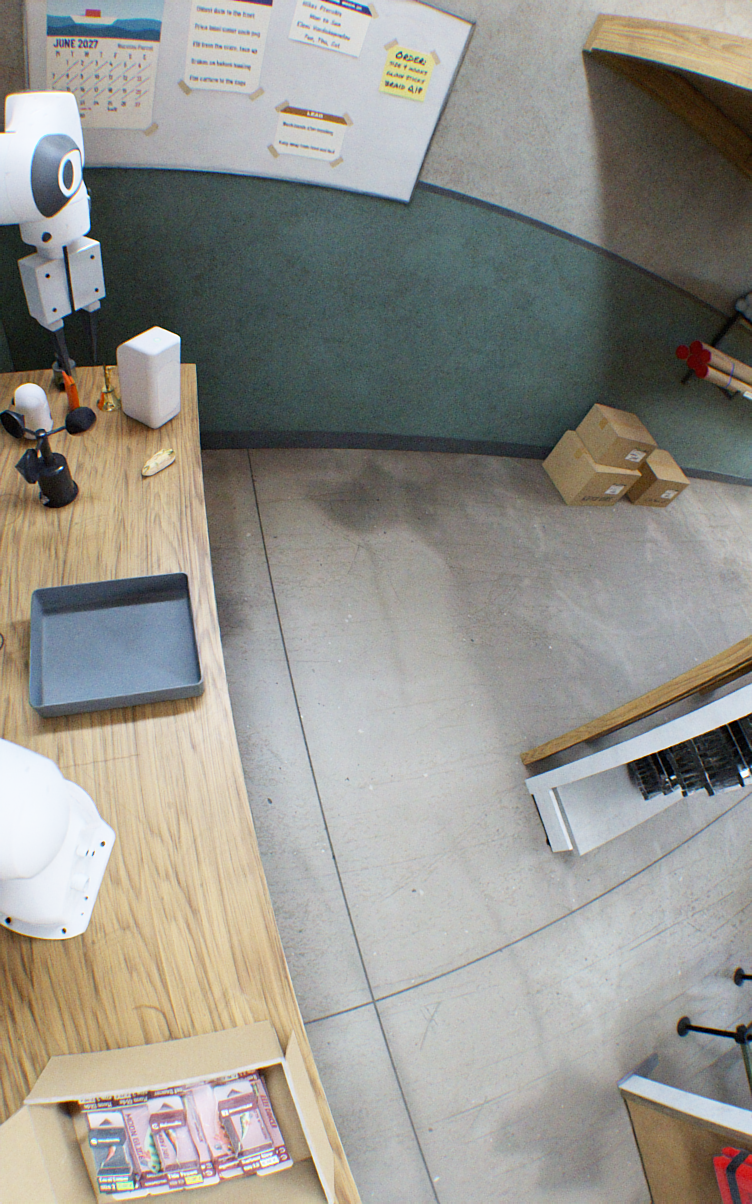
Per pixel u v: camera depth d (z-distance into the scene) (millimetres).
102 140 887
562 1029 1223
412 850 1458
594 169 1265
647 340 2096
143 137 921
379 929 1297
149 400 887
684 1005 1332
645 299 1853
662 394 2506
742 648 911
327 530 2047
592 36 814
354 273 1532
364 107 1001
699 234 1535
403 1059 1089
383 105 1004
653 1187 870
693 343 2024
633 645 2234
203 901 555
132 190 1054
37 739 592
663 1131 908
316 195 1238
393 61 884
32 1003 413
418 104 1014
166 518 849
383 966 1238
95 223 1100
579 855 1443
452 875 1445
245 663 1638
